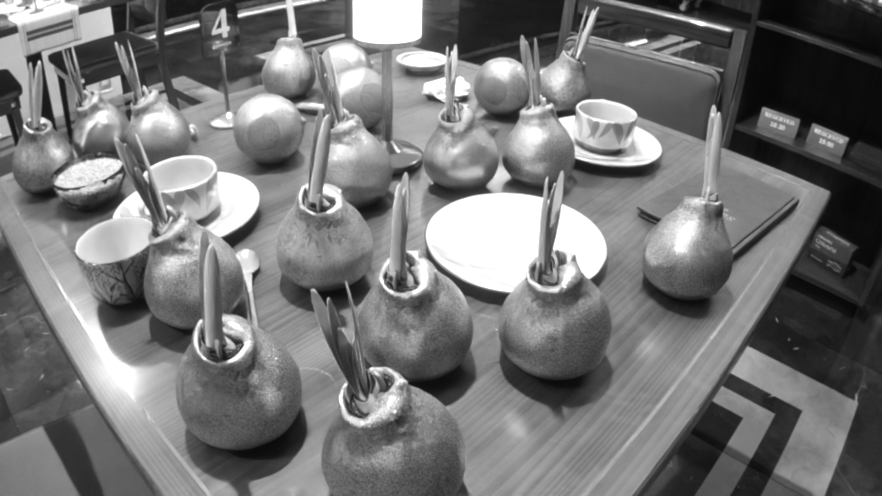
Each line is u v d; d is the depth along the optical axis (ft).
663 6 19.774
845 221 6.628
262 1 17.135
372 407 1.110
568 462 1.384
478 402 1.537
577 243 2.117
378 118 2.886
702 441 4.444
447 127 2.298
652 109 4.149
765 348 5.358
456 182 2.353
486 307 1.858
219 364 1.201
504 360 1.669
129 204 2.184
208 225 2.121
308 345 1.683
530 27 11.809
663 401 1.550
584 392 1.576
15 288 5.569
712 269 1.780
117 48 2.252
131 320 1.717
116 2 6.450
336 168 2.170
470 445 1.421
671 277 1.823
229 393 1.233
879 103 5.804
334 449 1.161
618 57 4.087
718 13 19.993
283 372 1.326
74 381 4.605
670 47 14.671
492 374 1.623
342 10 16.262
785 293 6.098
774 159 7.024
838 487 3.973
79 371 1.527
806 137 5.755
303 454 1.370
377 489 1.103
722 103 3.935
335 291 1.892
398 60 3.687
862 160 5.232
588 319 1.483
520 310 1.528
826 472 4.107
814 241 6.045
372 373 1.140
